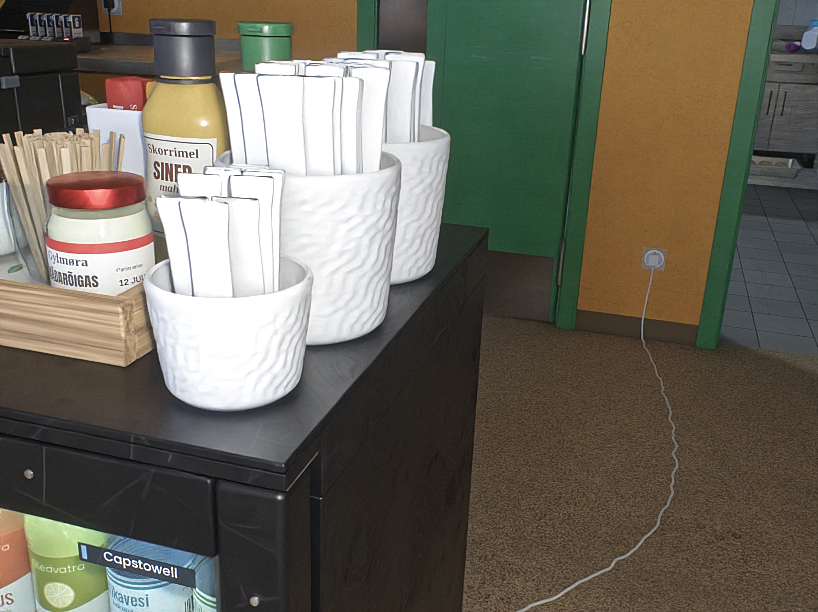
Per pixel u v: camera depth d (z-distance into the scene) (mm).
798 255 4090
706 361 2839
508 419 2400
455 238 865
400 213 690
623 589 1724
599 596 1701
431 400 755
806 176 4817
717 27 2614
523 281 3084
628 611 1662
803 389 2657
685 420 2432
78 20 2760
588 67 2753
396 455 662
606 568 1777
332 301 575
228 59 2725
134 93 788
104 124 787
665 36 2666
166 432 470
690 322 2940
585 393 2576
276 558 469
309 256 557
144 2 3157
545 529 1909
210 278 456
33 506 514
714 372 2756
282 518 460
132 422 479
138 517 490
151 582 605
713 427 2397
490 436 2304
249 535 470
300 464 464
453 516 939
